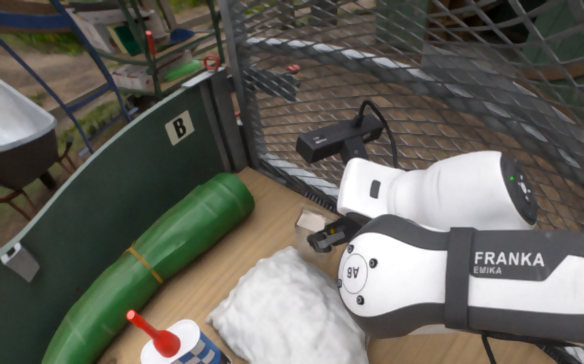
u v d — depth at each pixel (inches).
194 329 17.99
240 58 20.18
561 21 51.95
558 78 57.91
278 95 21.73
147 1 63.05
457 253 7.38
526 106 12.31
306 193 30.34
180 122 22.62
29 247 15.70
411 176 12.87
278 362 20.79
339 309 21.77
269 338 20.73
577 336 5.57
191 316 25.37
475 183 9.91
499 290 6.81
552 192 61.35
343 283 10.26
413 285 8.48
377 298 9.26
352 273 9.82
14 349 17.64
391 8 10.51
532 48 58.22
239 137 28.82
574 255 5.50
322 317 20.97
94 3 56.77
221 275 26.90
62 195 16.52
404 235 8.84
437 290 8.02
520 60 63.44
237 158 30.52
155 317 25.33
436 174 11.28
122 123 76.53
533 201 10.12
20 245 14.55
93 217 20.91
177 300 25.96
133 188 23.02
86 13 55.24
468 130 69.14
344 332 20.66
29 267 15.79
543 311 6.11
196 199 24.71
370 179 13.30
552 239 5.89
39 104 94.66
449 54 11.66
